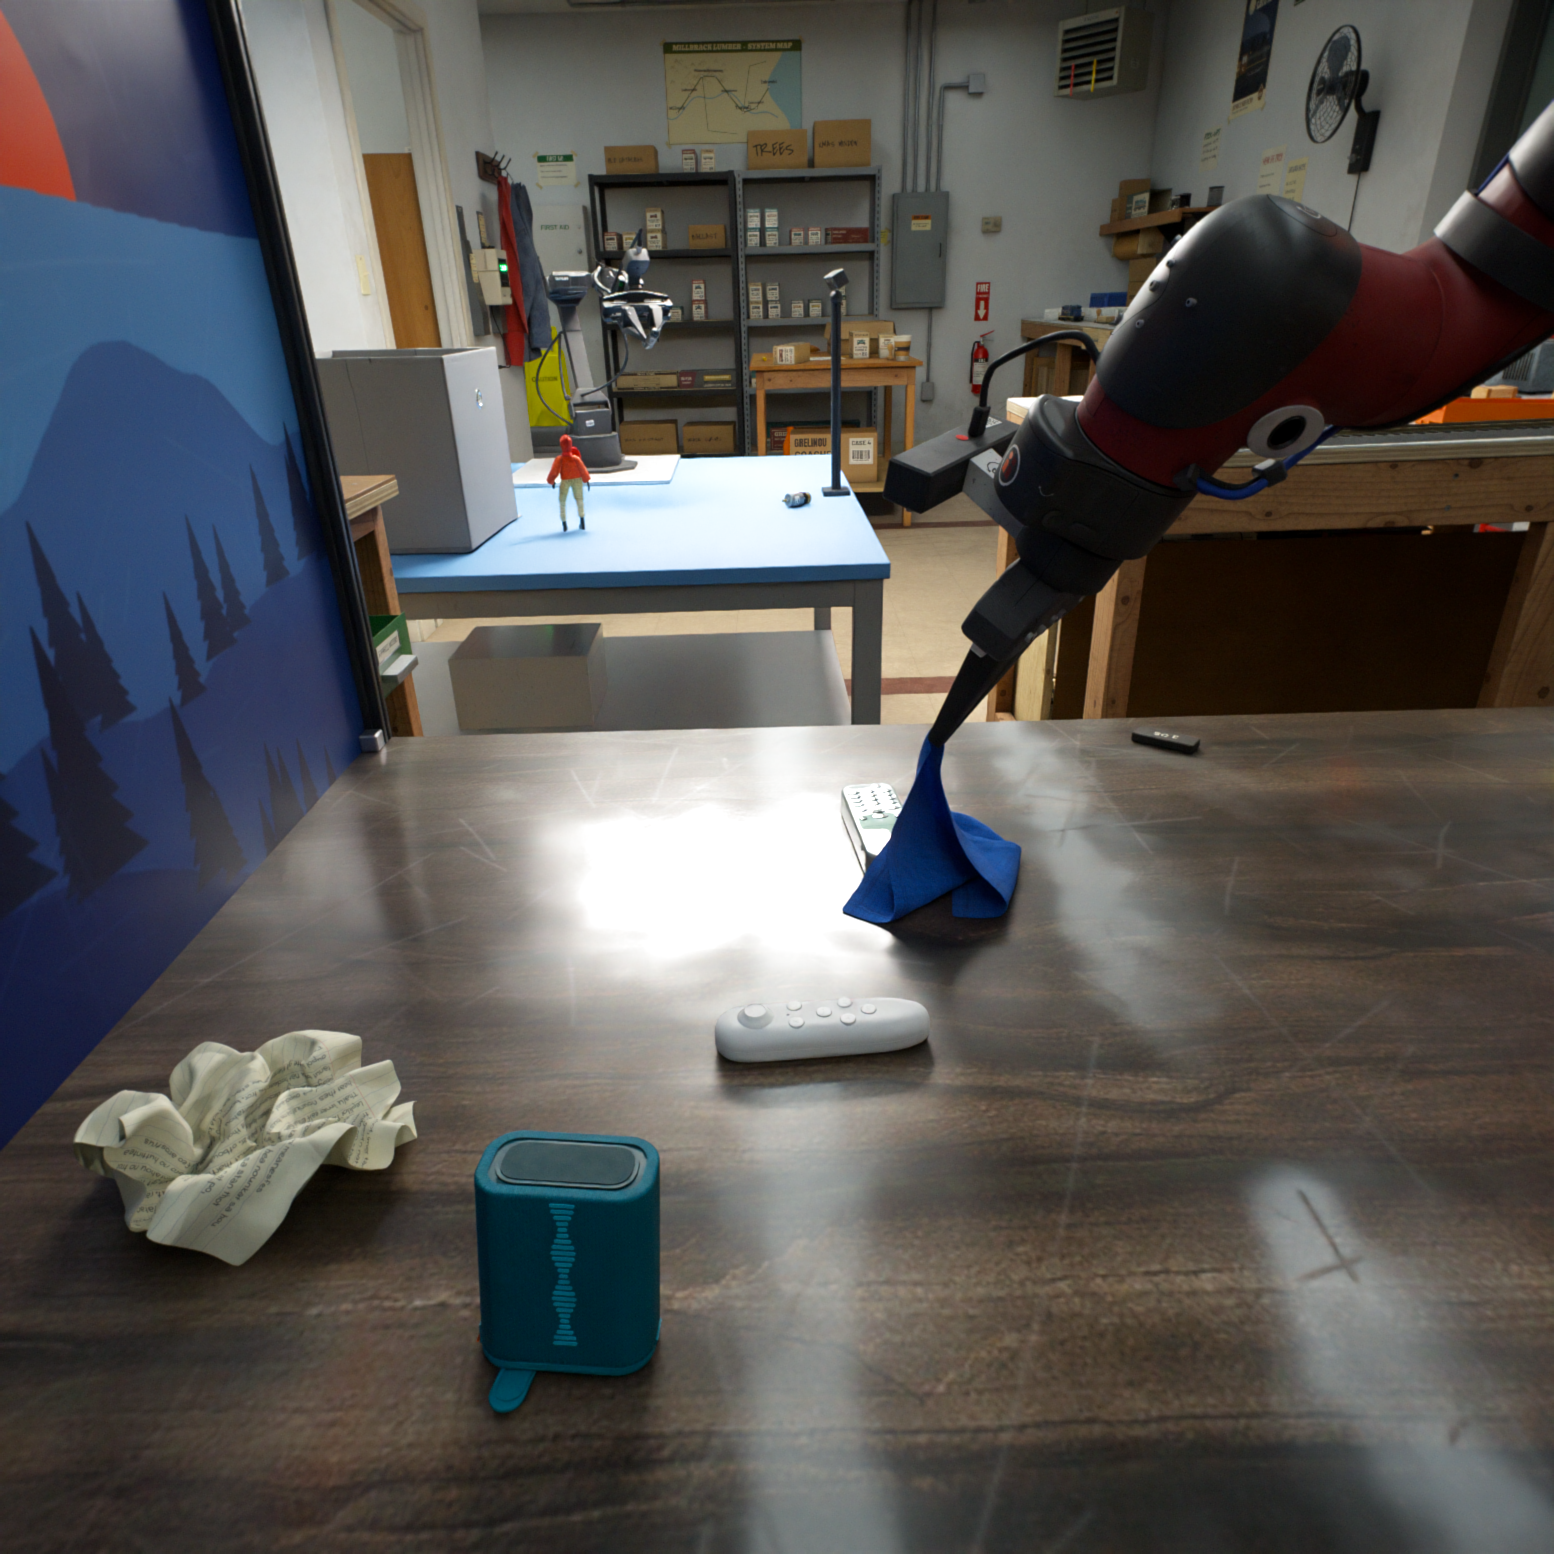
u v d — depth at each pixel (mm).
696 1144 559
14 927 584
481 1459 412
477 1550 383
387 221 4352
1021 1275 481
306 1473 410
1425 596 1977
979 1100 583
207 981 707
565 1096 595
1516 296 521
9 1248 513
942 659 3464
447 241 4319
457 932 753
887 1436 416
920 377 7637
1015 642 622
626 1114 581
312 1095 566
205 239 801
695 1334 458
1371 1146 547
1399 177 4322
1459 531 2232
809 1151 552
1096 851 836
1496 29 3920
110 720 670
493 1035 646
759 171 6694
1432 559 1948
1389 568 1955
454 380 1755
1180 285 503
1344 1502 392
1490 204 525
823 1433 417
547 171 7089
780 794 946
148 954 703
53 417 627
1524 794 908
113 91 698
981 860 788
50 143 635
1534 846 827
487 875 827
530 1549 383
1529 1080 590
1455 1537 381
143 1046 648
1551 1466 403
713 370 7304
